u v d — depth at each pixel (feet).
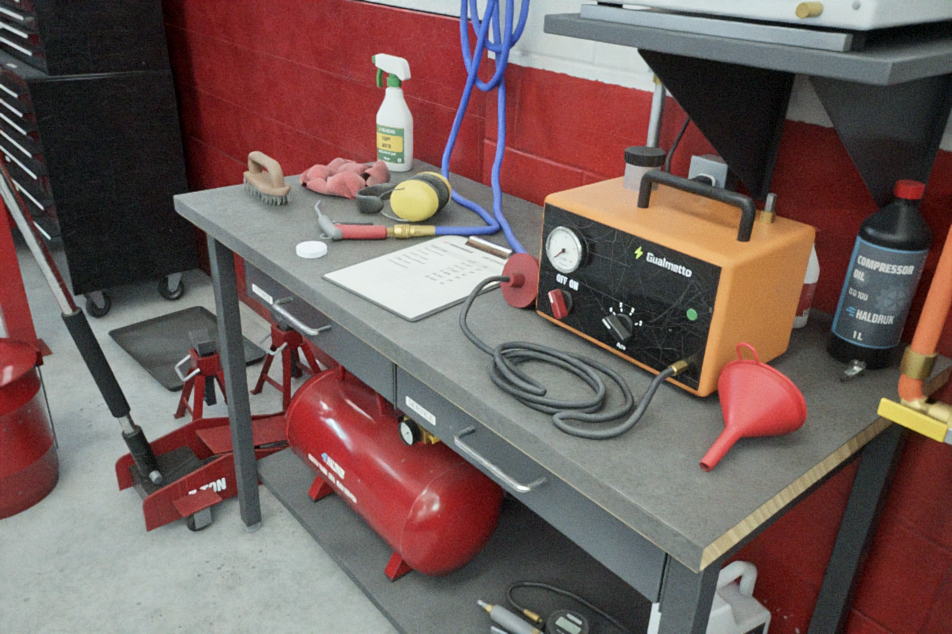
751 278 2.988
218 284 5.550
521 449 3.020
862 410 3.185
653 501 2.619
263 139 8.713
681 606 2.808
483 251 4.544
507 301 3.952
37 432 6.672
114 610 5.823
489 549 5.661
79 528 6.575
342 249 4.540
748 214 2.967
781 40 2.450
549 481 3.207
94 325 9.786
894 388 3.354
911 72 2.300
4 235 8.433
